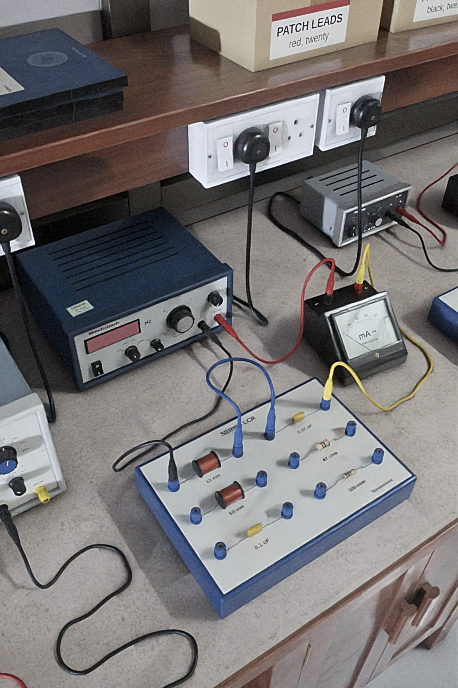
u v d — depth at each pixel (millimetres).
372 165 1200
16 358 931
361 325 904
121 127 706
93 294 863
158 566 709
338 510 707
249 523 693
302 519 698
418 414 873
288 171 1252
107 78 704
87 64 732
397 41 912
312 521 697
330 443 772
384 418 867
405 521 756
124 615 669
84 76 707
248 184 1213
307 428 788
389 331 918
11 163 659
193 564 672
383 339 914
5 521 709
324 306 919
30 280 891
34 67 723
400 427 857
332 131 894
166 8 942
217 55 857
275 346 961
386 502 730
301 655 815
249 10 774
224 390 886
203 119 760
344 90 858
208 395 889
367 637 1030
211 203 1224
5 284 1073
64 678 623
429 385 912
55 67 724
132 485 783
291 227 1185
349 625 908
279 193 1261
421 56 902
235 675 630
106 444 826
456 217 1223
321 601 685
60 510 756
